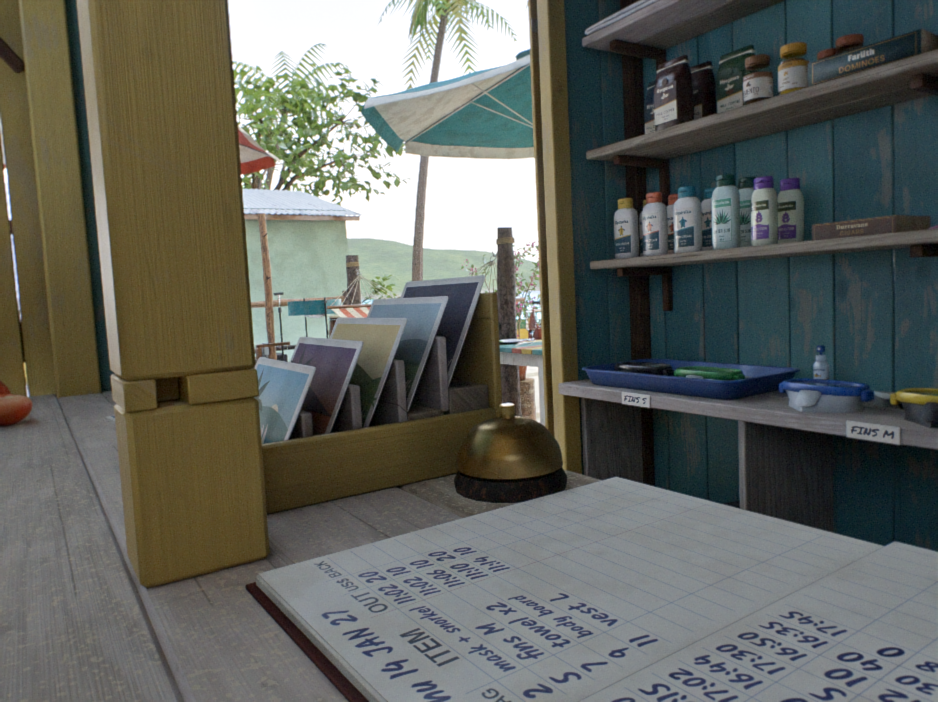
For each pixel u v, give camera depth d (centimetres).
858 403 130.4
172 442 37.3
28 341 130.6
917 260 143.4
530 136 506.5
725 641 26.3
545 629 28.7
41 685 28.1
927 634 26.1
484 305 59.6
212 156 37.9
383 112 399.6
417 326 60.4
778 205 157.4
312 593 33.4
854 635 26.3
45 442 81.2
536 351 379.1
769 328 173.2
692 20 171.8
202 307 37.9
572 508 44.3
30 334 130.8
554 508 44.5
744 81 149.4
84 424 92.7
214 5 37.6
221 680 27.8
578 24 191.8
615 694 23.2
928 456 144.8
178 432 37.5
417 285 69.9
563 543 38.3
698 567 34.2
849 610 28.2
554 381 194.2
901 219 129.4
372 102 367.0
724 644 26.1
